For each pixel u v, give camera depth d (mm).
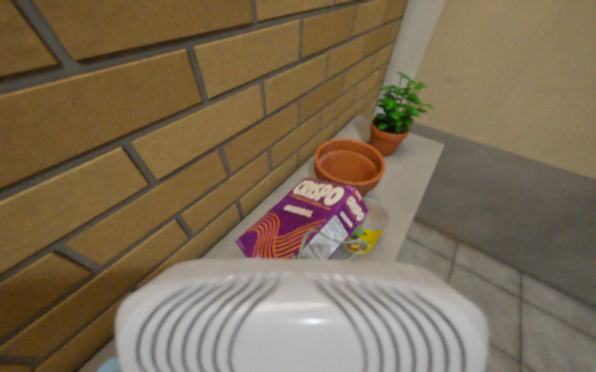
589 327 938
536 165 811
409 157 682
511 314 970
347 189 357
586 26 574
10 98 162
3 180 178
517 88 721
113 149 235
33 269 222
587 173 739
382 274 55
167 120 268
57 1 160
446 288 52
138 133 248
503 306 992
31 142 181
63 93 183
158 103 248
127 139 241
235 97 335
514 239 1025
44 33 163
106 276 293
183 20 231
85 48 182
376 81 884
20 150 178
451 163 995
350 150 524
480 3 662
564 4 575
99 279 287
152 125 256
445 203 1134
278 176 566
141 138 251
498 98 765
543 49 640
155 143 266
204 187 367
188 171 326
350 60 601
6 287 211
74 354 309
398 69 901
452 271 1102
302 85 466
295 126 522
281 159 538
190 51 253
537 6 602
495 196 964
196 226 395
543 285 1059
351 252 457
